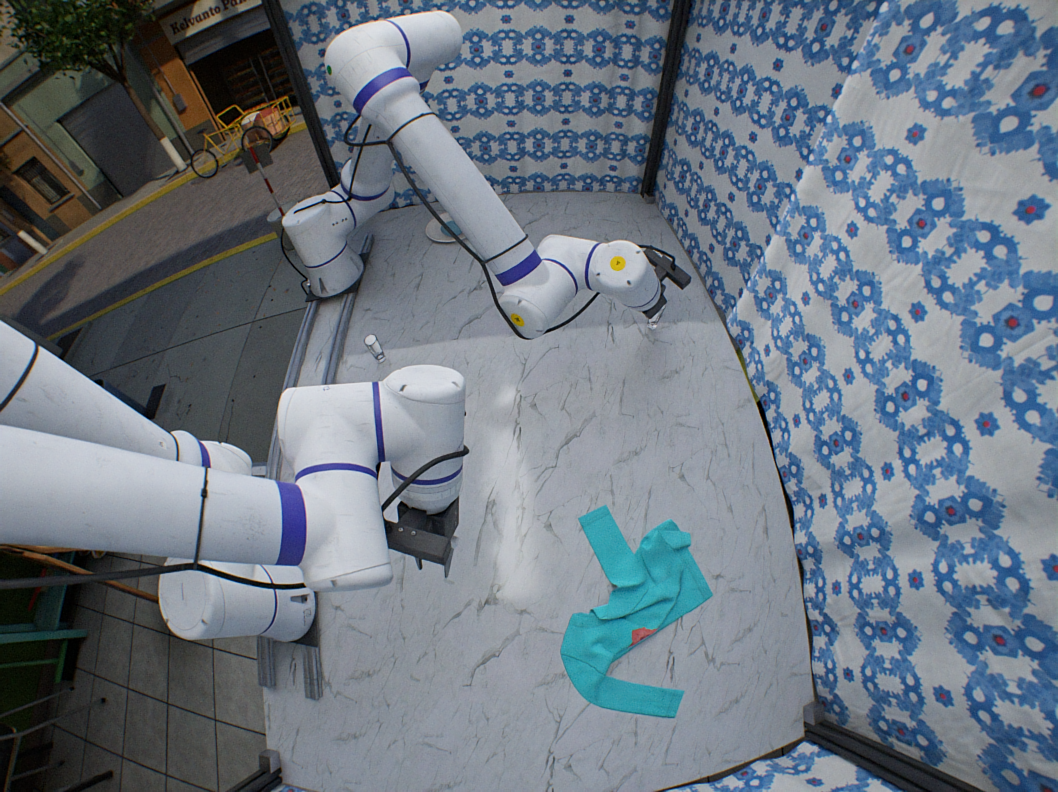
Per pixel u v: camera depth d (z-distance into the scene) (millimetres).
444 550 408
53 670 832
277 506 263
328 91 794
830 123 371
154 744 785
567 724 507
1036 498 160
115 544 142
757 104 537
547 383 872
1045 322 148
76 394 206
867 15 220
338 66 342
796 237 579
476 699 539
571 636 600
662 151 1089
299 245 839
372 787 419
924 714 229
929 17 156
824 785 281
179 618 322
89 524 125
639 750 462
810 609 550
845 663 407
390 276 1082
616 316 969
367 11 586
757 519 686
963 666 202
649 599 610
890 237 338
